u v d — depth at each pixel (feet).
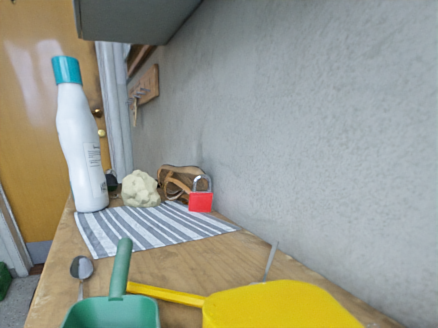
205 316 0.517
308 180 0.970
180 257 1.128
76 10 1.606
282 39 0.980
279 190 1.136
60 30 4.261
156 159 3.274
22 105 4.687
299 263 1.063
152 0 1.480
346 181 0.823
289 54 0.959
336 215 0.879
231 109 1.402
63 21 4.210
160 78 2.549
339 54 0.777
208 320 0.506
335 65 0.795
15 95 4.581
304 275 0.974
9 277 5.842
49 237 6.274
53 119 4.933
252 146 1.274
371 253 0.783
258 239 1.305
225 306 0.539
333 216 0.891
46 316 0.774
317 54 0.848
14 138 4.940
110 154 5.459
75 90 1.414
